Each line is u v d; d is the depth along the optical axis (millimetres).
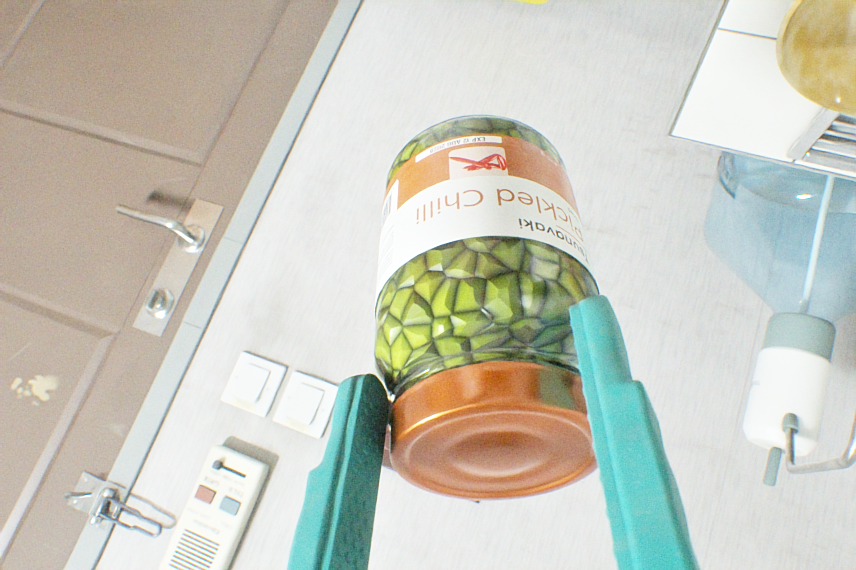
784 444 626
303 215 1041
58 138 1174
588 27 1083
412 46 1123
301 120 1093
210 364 978
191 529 869
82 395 999
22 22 1290
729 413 847
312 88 1112
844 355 850
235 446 929
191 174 1103
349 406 183
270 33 1190
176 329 1008
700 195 954
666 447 845
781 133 544
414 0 1157
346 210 1032
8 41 1278
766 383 654
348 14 1156
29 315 1056
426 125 1064
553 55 1074
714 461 830
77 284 1063
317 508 158
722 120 556
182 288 1029
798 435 619
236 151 1105
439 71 1097
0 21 1300
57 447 977
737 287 901
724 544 797
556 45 1080
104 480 943
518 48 1089
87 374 1008
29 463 969
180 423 953
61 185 1137
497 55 1091
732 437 837
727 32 461
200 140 1124
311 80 1118
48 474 959
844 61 403
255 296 1005
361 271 993
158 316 1014
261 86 1145
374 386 195
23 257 1097
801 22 382
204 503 878
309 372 951
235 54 1179
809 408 626
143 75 1195
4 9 1310
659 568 107
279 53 1164
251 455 921
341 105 1103
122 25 1246
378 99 1096
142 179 1115
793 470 553
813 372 636
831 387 839
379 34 1143
